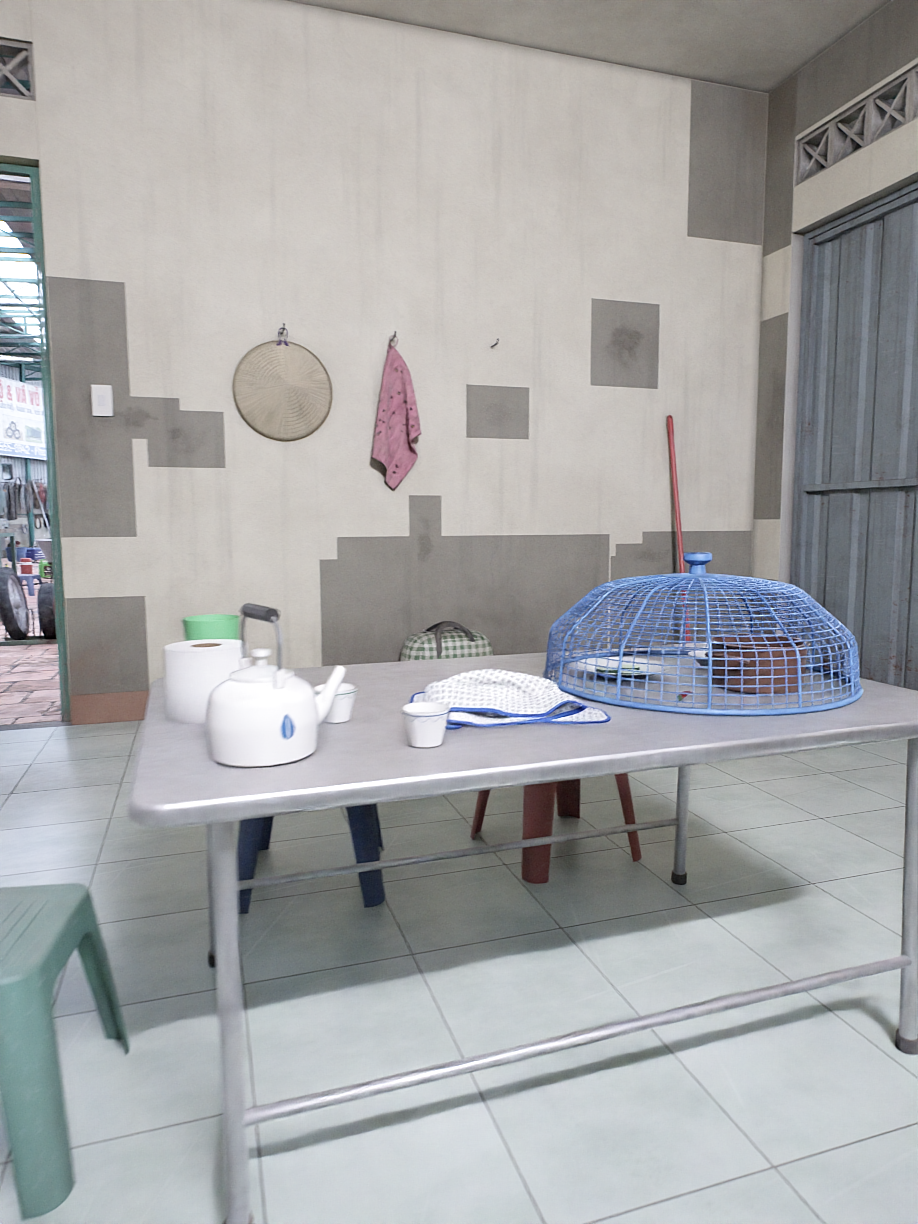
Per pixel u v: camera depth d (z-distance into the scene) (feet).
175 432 10.133
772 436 12.446
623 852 6.174
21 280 36.614
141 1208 2.990
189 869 5.906
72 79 9.394
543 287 11.454
